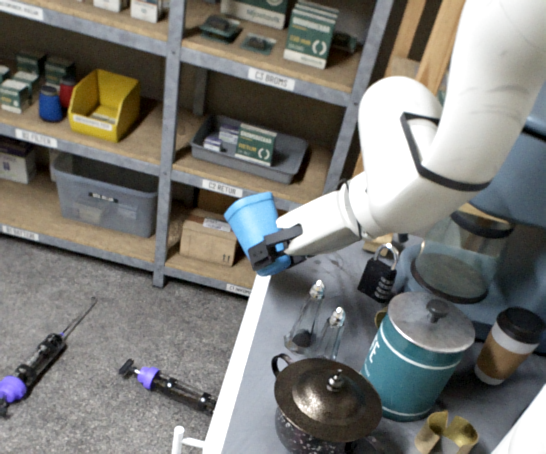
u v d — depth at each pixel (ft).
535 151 2.229
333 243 2.359
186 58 5.364
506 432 2.545
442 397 2.611
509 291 3.003
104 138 6.161
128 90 6.493
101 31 5.306
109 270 7.347
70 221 7.198
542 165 2.262
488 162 1.557
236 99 7.016
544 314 2.775
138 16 5.389
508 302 2.989
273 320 2.725
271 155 6.331
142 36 5.286
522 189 2.339
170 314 7.035
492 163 1.567
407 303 2.296
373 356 2.367
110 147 6.101
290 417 2.008
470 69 1.409
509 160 2.286
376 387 2.387
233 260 7.272
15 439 5.451
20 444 5.427
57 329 6.492
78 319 6.662
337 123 7.043
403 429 2.430
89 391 6.005
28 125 6.059
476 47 1.379
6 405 5.683
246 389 2.399
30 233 7.013
